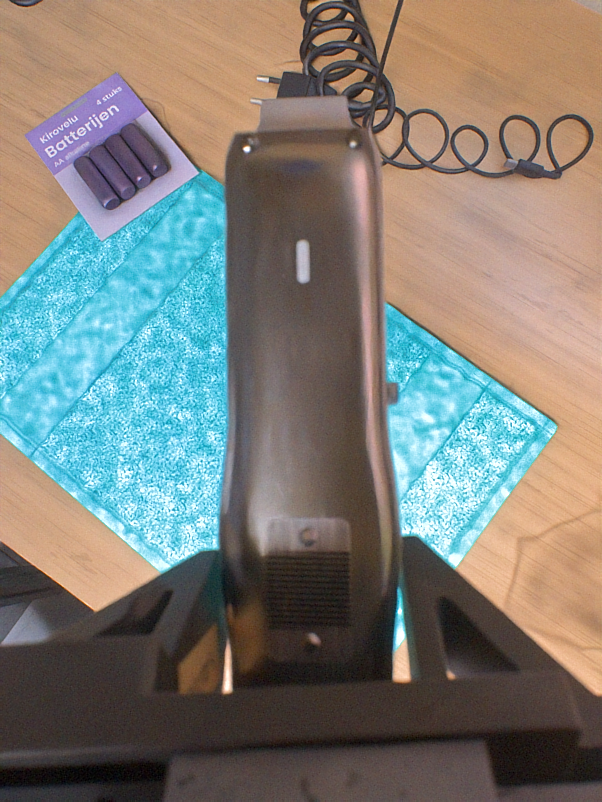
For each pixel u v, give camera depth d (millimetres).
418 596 125
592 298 435
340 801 78
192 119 479
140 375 436
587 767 105
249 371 128
